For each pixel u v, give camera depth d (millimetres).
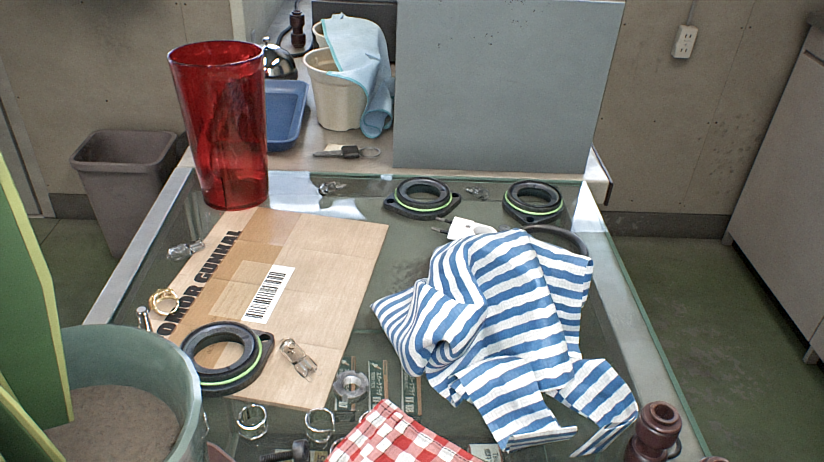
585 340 1792
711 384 1679
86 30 1784
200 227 772
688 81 1892
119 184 1819
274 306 532
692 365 1732
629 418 418
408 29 646
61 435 316
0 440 242
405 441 418
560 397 465
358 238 617
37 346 297
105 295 541
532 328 438
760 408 1621
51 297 291
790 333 1855
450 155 733
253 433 426
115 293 544
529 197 751
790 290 1802
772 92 1915
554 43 657
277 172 728
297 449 407
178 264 1986
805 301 1737
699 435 455
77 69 1850
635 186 2107
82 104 1915
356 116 805
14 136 2004
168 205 657
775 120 1897
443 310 424
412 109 698
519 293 451
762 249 1943
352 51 813
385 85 840
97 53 1823
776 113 1894
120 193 1839
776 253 1872
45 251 2009
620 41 1818
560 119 707
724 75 1882
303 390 461
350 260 588
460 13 637
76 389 339
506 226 629
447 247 481
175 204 669
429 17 640
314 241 610
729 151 2033
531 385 424
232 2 926
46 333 297
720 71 1874
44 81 1871
